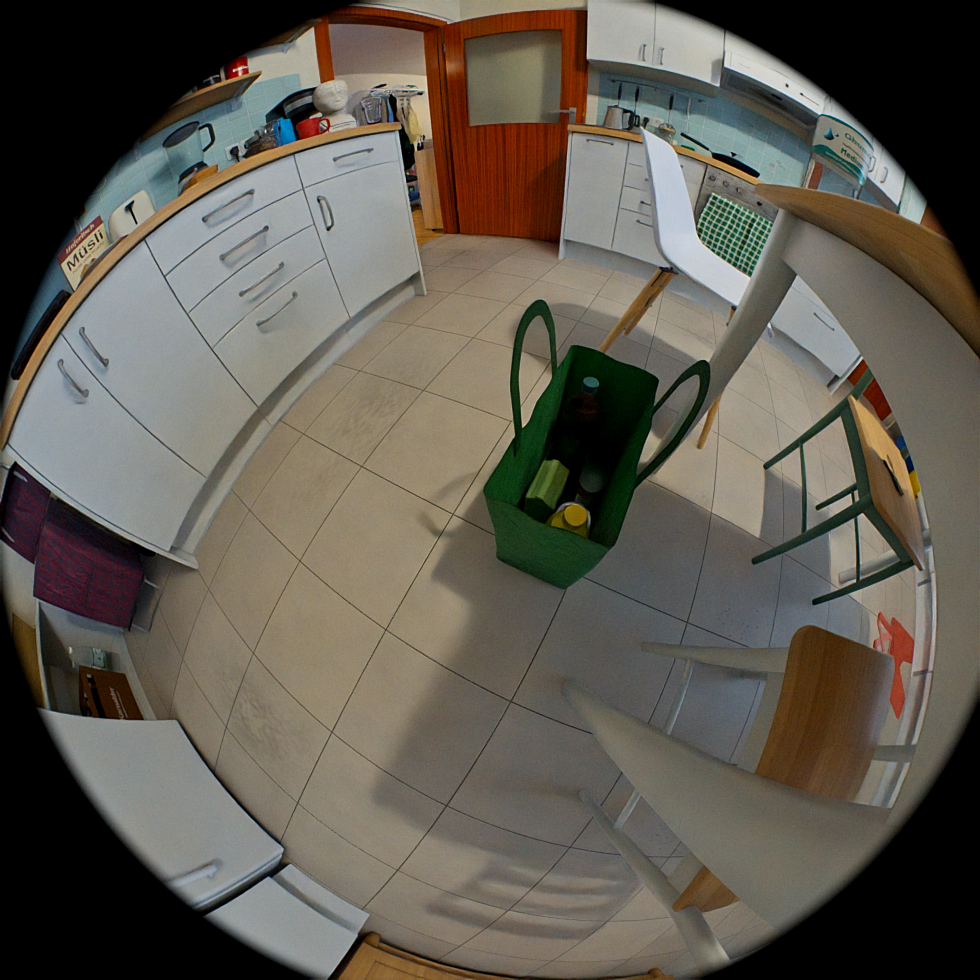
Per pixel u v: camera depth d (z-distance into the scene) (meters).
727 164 0.472
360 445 0.833
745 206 0.597
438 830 0.386
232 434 0.675
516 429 0.407
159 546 0.476
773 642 0.548
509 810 0.420
